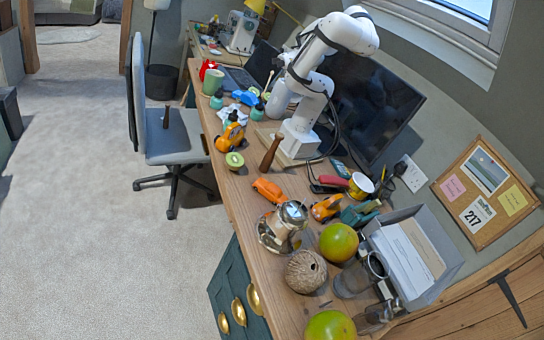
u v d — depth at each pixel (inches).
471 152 22.68
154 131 40.77
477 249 21.59
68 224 38.06
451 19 20.04
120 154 56.35
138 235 43.74
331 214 24.62
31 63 61.04
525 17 8.62
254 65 46.00
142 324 32.44
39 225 34.58
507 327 16.17
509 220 18.19
